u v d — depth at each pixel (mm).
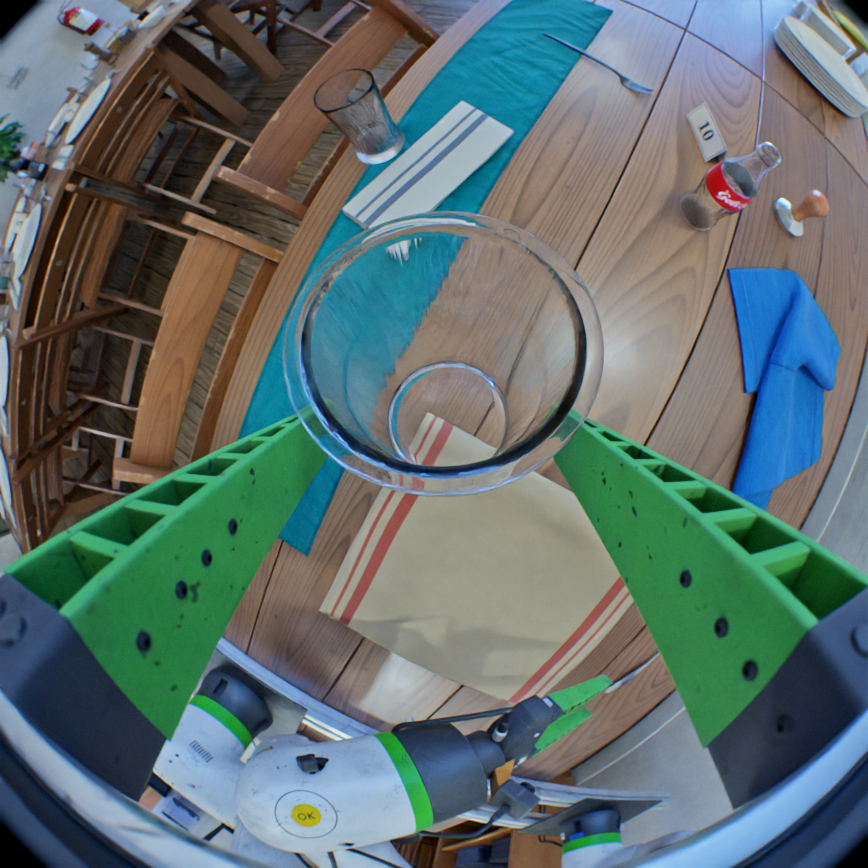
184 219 355
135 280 1183
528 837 851
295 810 131
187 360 484
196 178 1184
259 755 176
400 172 349
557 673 416
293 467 82
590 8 253
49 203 496
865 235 229
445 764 197
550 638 412
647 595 50
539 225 349
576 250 347
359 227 379
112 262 1205
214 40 803
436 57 321
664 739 1020
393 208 357
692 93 267
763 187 277
